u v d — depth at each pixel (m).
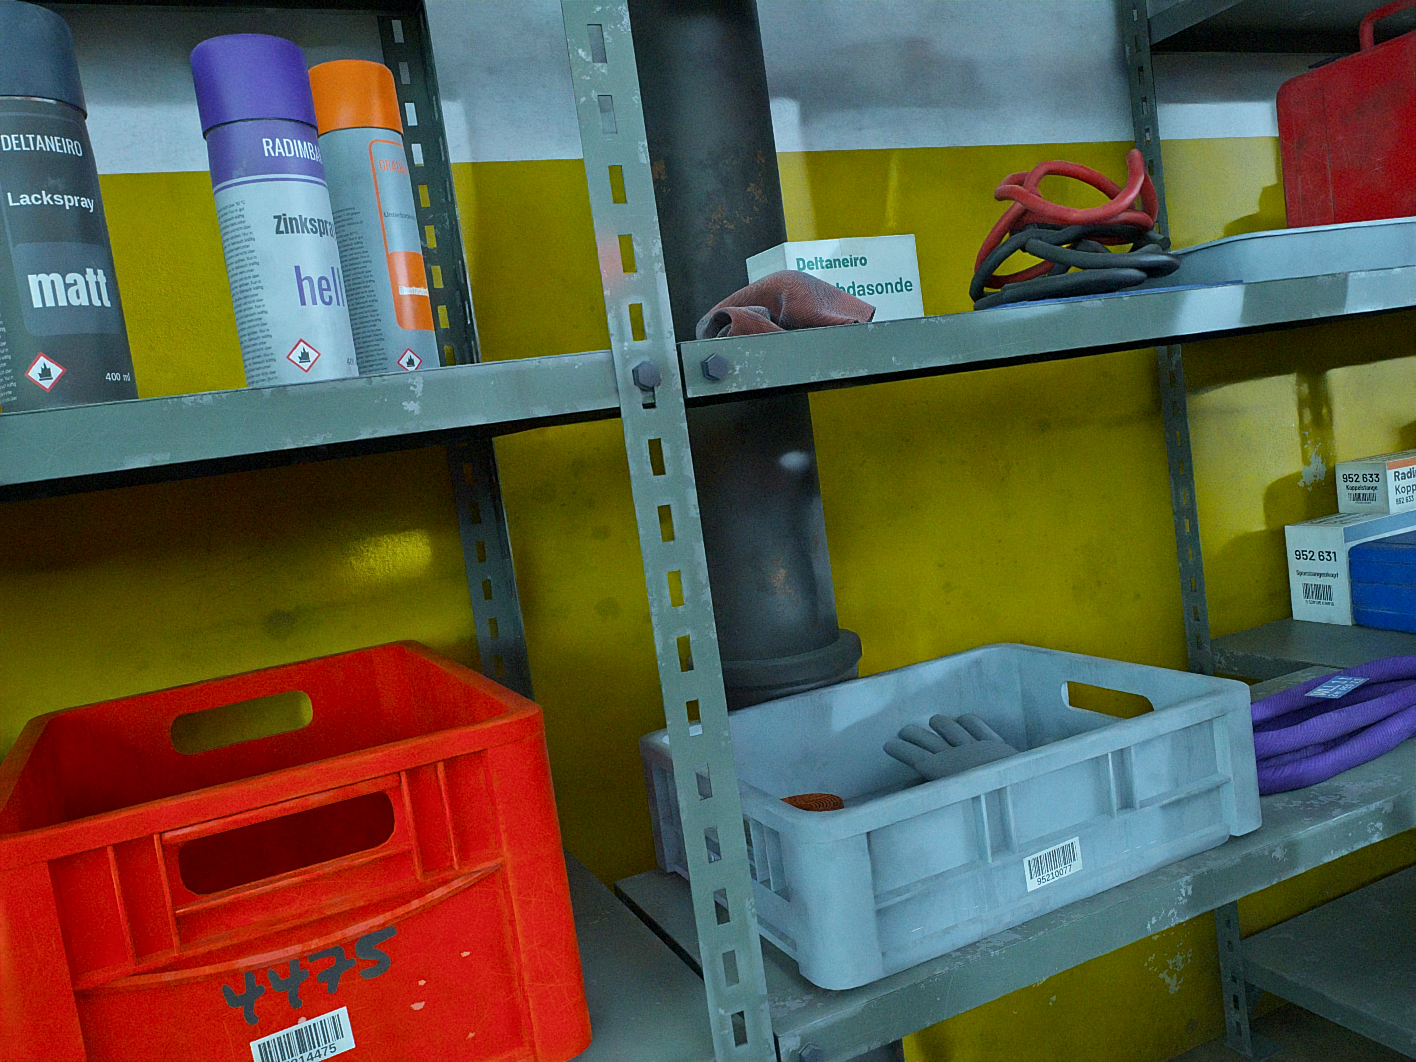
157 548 1.007
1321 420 1.620
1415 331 1.699
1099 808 0.803
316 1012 0.616
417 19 1.059
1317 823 0.879
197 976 0.585
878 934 0.711
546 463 1.152
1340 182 1.287
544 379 0.614
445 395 0.593
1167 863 0.839
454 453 1.086
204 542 1.023
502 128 1.125
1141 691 0.947
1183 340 1.211
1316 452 1.617
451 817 0.636
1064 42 1.411
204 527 1.022
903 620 1.335
